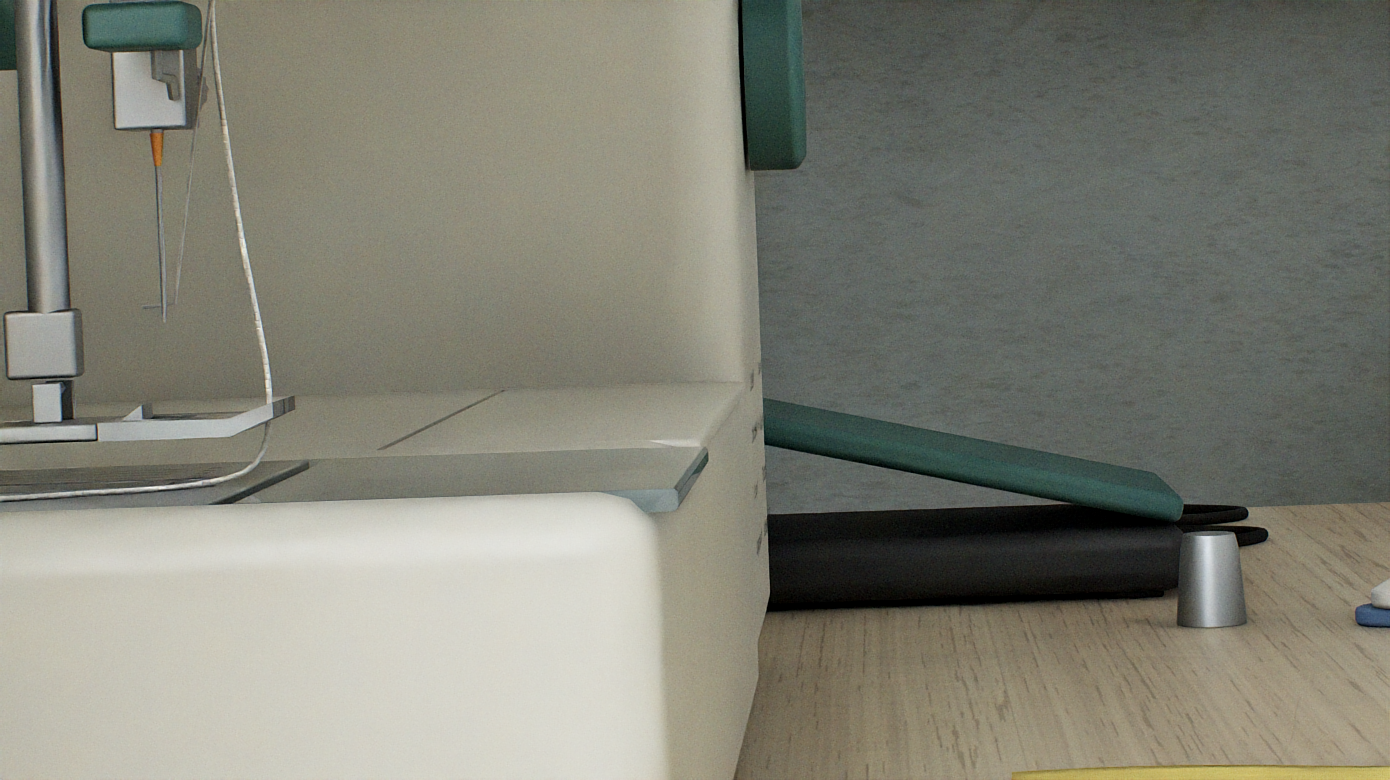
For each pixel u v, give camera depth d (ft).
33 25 1.524
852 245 6.234
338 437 1.844
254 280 2.328
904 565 3.057
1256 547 3.485
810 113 6.221
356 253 2.326
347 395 2.311
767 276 6.239
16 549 1.386
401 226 2.325
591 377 2.328
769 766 2.215
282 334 2.330
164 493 1.486
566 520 1.386
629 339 2.327
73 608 1.383
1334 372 6.233
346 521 1.389
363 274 2.327
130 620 1.383
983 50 6.210
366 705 1.384
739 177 2.376
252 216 2.326
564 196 2.322
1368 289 6.224
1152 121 6.213
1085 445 6.248
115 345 2.332
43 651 1.385
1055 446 6.249
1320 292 6.225
